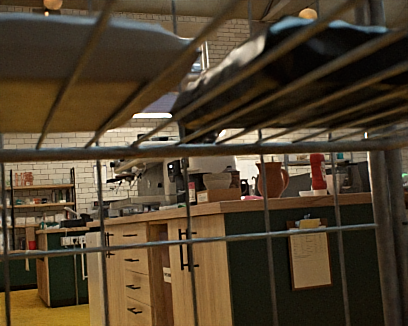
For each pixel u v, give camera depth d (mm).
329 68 351
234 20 11375
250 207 2033
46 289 6786
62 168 9889
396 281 743
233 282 1979
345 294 723
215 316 2125
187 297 2424
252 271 2008
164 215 2632
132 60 367
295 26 412
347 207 2171
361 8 776
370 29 443
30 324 5548
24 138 9732
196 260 2302
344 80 419
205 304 2221
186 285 2431
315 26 271
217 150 661
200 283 2266
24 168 9674
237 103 462
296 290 2057
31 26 350
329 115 532
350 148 725
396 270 746
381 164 755
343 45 420
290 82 404
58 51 351
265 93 430
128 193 10016
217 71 486
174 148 644
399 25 12686
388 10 12214
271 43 393
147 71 372
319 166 2224
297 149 698
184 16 11014
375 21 783
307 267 2069
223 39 11242
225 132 11021
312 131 11686
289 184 2914
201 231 2235
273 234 698
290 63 399
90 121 489
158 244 647
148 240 3036
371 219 2202
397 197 759
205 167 3211
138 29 375
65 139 9965
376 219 753
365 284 2158
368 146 734
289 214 2084
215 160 3237
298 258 2060
